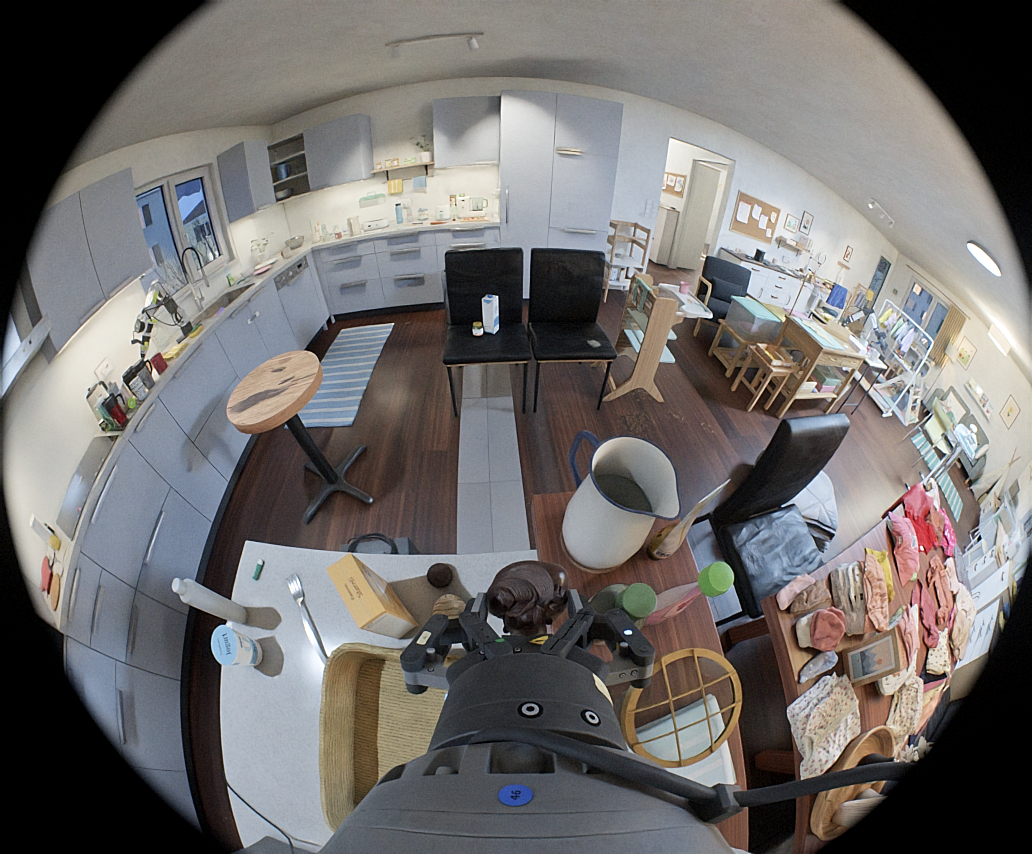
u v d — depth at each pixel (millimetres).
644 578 353
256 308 1626
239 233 1705
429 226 2346
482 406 2044
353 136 1752
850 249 2843
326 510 1439
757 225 2881
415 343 2579
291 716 237
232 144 1141
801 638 417
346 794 152
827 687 286
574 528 325
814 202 2440
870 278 3184
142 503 648
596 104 1640
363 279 2615
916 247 1445
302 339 2312
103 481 415
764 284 3099
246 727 185
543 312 1896
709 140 2154
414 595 427
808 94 532
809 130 983
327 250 2315
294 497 1468
